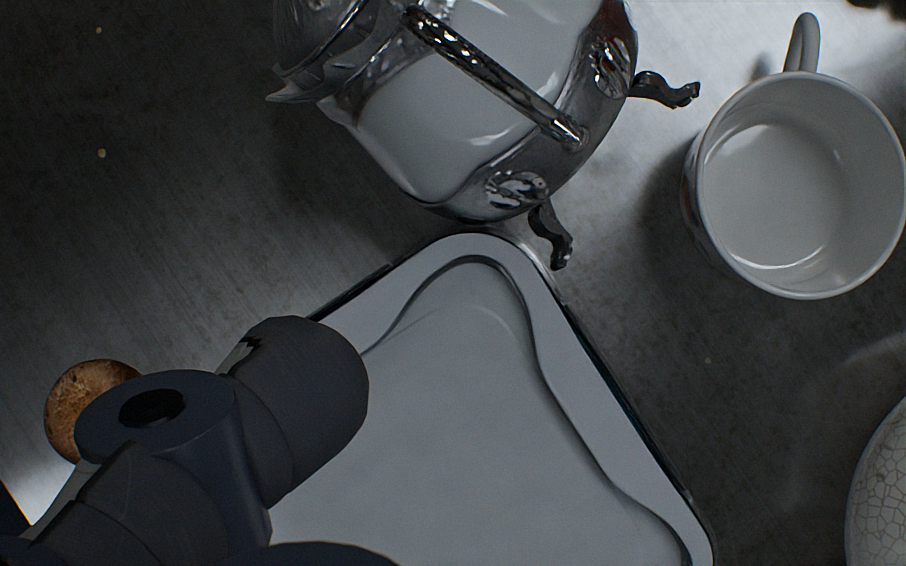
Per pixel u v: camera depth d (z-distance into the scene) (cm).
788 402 39.3
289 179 40.3
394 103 29.7
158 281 40.6
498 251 33.0
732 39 39.4
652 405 39.6
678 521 32.7
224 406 10.1
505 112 29.2
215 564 6.0
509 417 33.8
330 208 40.2
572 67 29.2
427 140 30.1
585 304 39.7
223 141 40.5
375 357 34.0
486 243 33.0
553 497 33.7
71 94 40.8
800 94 36.2
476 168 30.4
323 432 11.2
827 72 39.2
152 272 40.6
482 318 33.9
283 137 40.3
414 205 40.1
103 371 37.8
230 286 40.4
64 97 40.8
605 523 33.6
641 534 33.6
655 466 32.7
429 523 33.9
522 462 33.8
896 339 39.1
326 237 40.2
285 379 11.0
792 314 39.3
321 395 11.2
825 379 39.2
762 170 38.7
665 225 39.6
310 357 11.4
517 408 33.8
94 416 10.2
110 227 40.7
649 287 39.6
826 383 39.2
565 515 33.7
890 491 32.5
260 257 40.4
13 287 41.0
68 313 40.8
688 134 39.5
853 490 34.8
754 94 35.4
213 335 40.5
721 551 39.4
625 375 39.6
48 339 40.9
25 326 40.9
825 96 35.4
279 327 11.8
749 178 38.8
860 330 39.1
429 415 33.9
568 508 33.7
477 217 32.5
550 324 32.9
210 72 40.5
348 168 40.2
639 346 39.6
